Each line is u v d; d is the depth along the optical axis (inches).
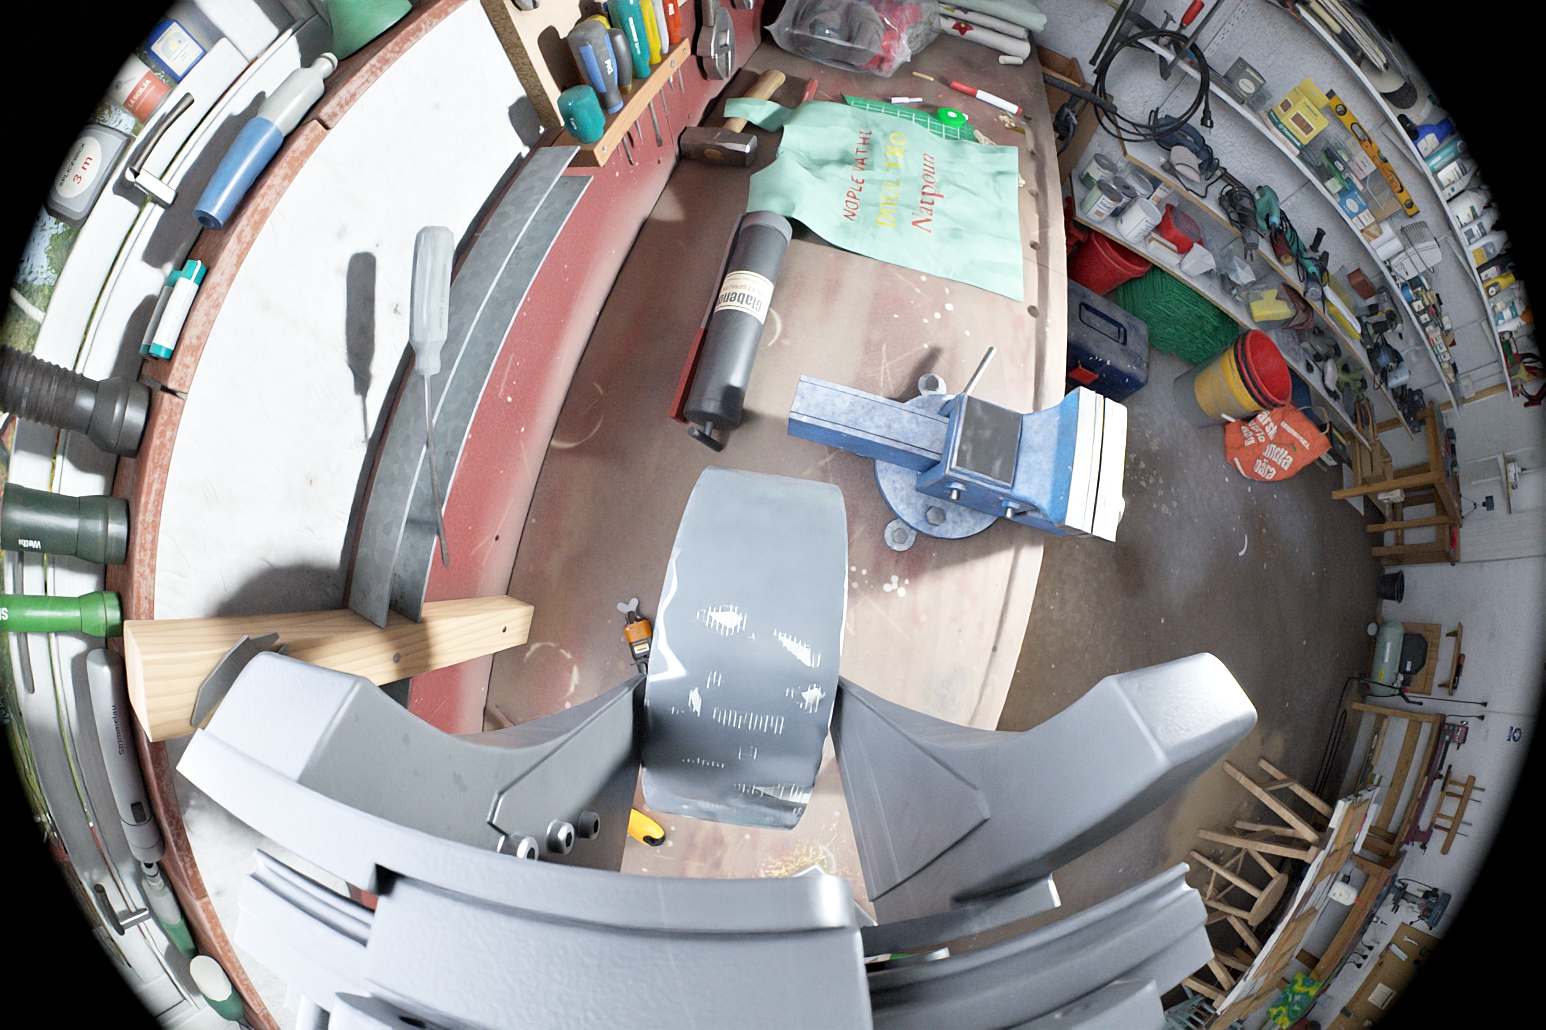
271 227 4.28
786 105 20.52
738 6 15.26
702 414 16.48
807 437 16.87
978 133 19.57
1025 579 17.69
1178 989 40.23
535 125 10.45
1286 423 43.30
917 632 17.54
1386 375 24.91
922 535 17.92
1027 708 50.00
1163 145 29.17
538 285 13.91
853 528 17.97
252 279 4.40
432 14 4.00
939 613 17.60
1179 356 54.81
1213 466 52.91
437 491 10.15
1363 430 37.56
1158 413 53.77
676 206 19.66
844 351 18.72
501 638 15.39
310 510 7.93
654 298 19.08
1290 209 24.64
